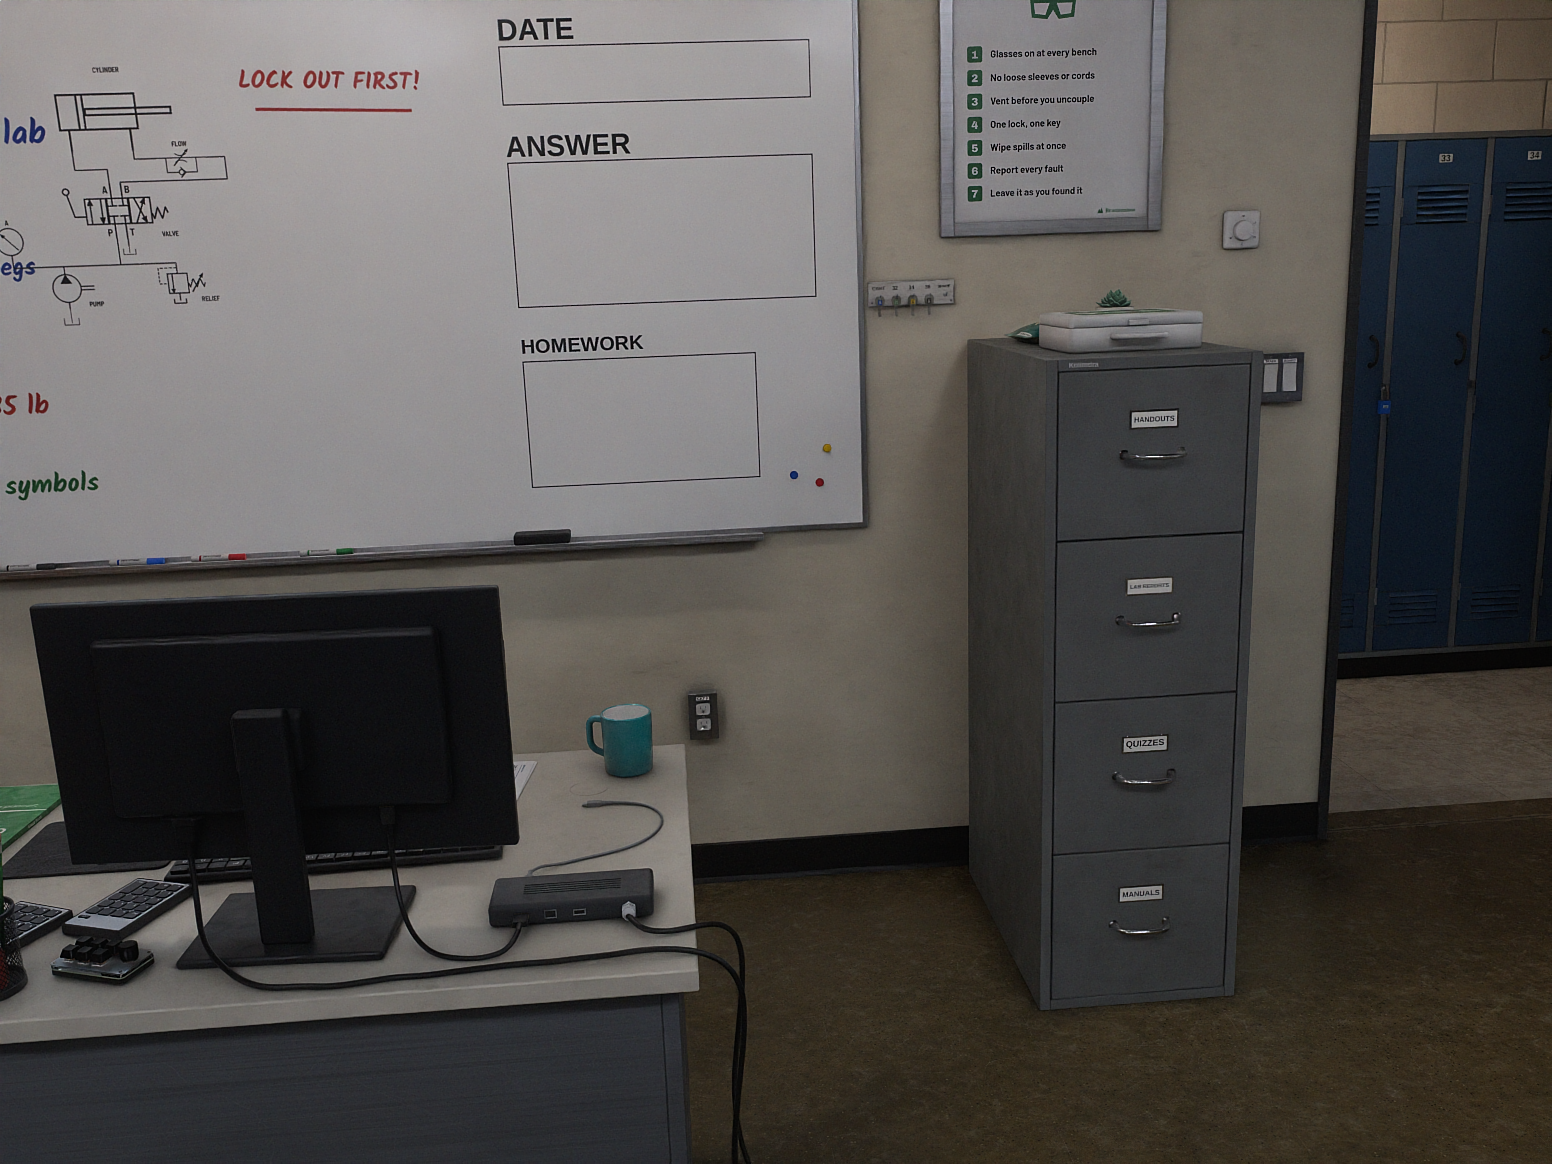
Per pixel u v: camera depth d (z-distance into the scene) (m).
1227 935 2.817
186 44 2.907
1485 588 4.799
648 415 3.168
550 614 3.268
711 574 3.280
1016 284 3.186
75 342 3.023
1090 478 2.573
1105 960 2.805
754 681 3.350
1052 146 3.116
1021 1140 2.414
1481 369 4.615
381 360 3.088
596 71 2.990
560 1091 1.615
